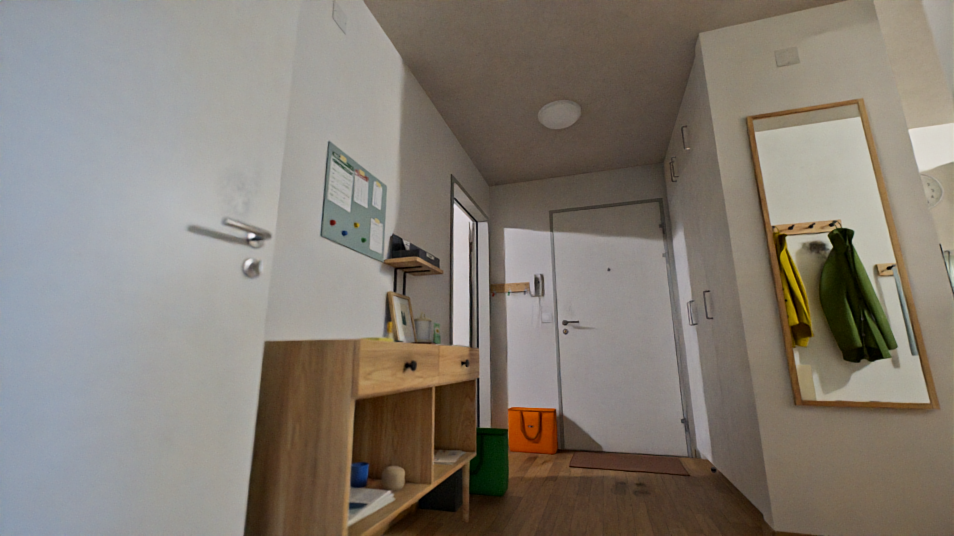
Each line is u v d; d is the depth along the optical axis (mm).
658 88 2611
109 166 767
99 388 722
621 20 2083
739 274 1869
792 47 2000
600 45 2249
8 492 611
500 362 3687
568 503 2123
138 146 815
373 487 1442
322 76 1616
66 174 708
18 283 641
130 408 761
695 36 2189
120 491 736
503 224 3961
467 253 3862
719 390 2342
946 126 3019
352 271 1716
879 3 1988
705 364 2625
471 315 3868
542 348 3597
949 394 1561
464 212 3712
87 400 705
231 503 920
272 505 1058
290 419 1095
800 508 1628
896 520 1534
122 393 752
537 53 2307
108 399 732
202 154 934
